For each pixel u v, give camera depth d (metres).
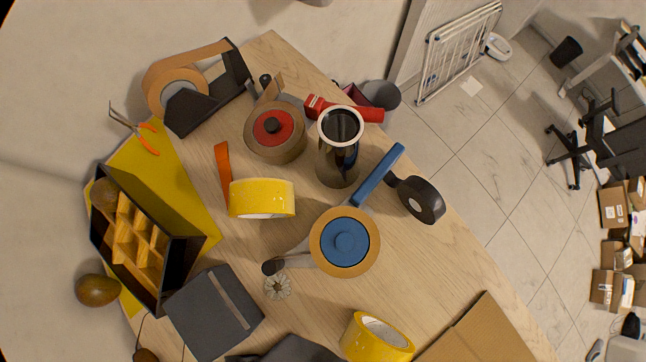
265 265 0.282
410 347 0.237
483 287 0.316
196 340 0.240
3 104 0.144
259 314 0.302
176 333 0.307
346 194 0.360
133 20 0.262
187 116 0.355
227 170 0.368
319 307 0.319
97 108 0.325
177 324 0.245
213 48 0.318
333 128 0.234
